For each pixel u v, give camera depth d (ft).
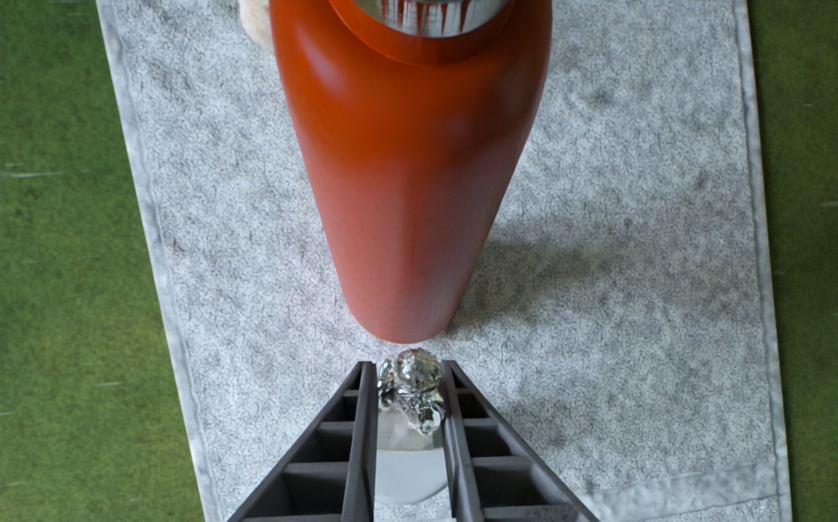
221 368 0.860
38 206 0.809
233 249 0.849
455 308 0.791
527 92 0.344
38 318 0.821
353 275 0.608
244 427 0.873
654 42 0.937
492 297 0.925
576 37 0.913
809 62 1.002
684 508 1.019
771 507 1.050
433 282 0.581
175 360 0.848
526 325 0.939
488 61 0.316
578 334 0.956
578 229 0.941
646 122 0.946
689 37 0.947
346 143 0.349
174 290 0.839
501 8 0.294
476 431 0.311
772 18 0.983
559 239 0.936
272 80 0.839
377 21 0.285
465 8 0.276
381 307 0.676
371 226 0.449
